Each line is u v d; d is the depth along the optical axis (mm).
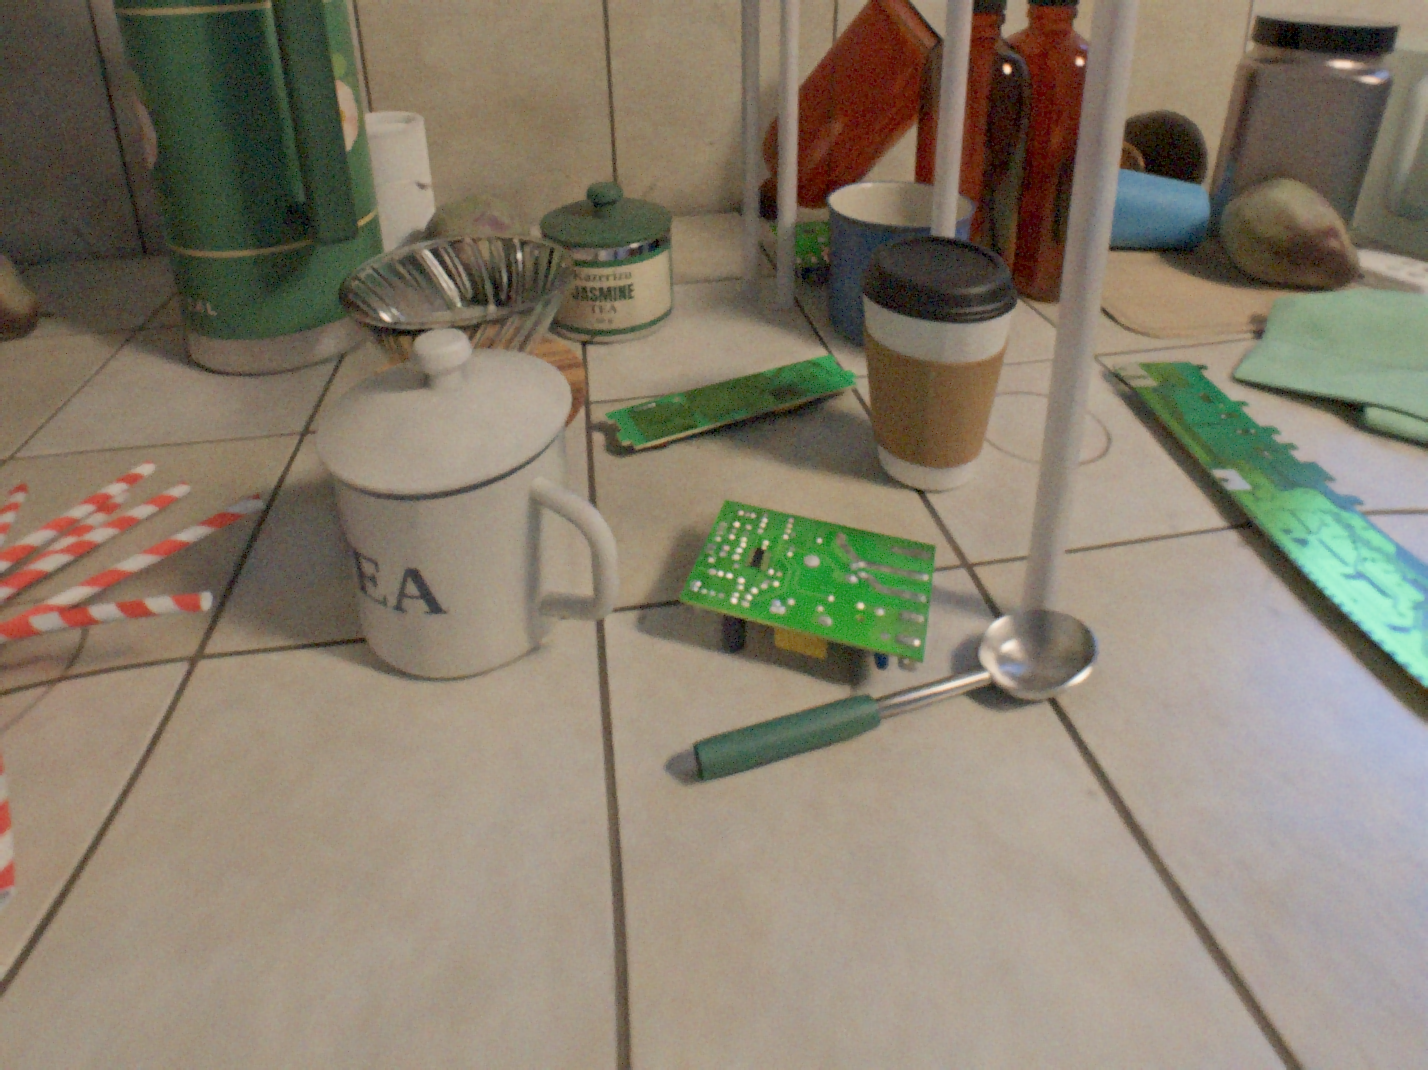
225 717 285
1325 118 581
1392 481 385
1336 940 231
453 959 219
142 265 685
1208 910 230
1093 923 225
